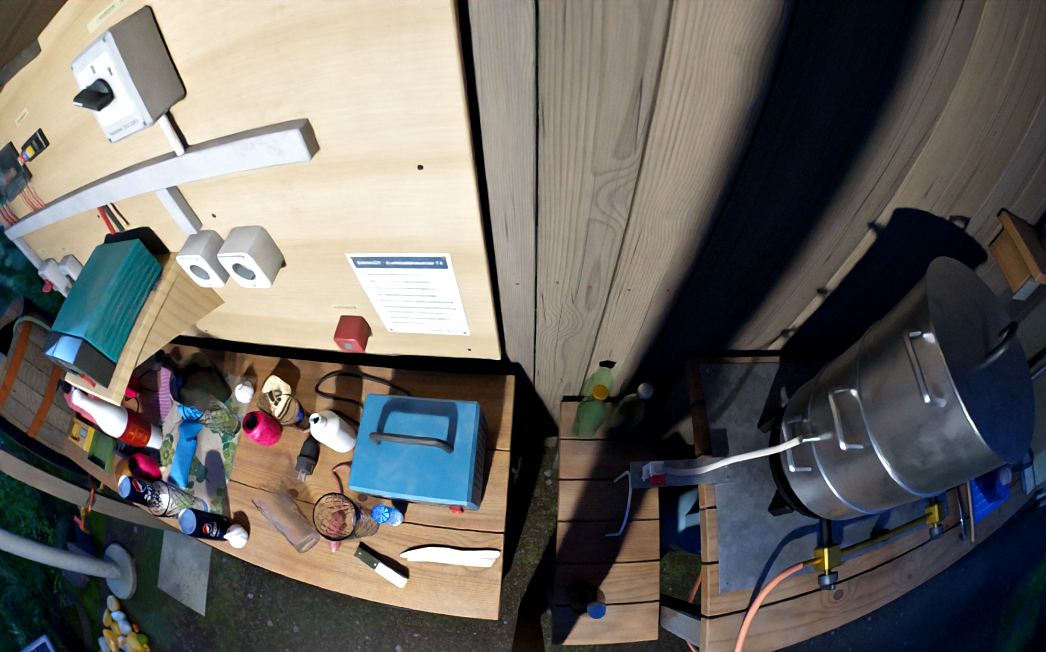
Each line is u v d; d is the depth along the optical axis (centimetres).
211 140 32.9
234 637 93.6
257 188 39.9
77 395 44.5
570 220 48.5
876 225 41.7
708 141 36.7
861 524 48.8
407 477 54.8
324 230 46.2
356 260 51.0
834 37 23.2
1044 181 20.2
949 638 53.8
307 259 51.3
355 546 59.2
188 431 66.7
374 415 60.5
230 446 69.0
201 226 44.5
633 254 53.0
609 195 44.6
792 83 28.8
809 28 23.5
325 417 62.6
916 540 43.0
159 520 101.1
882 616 81.8
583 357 80.0
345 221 44.8
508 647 103.0
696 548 94.6
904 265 47.3
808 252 48.7
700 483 55.0
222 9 21.2
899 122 27.9
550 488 137.4
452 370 89.4
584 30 28.5
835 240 45.7
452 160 37.1
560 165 41.6
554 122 37.0
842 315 61.7
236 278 47.1
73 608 64.1
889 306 57.6
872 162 33.6
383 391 77.2
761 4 23.1
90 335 32.7
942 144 27.4
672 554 119.7
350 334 61.4
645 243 51.0
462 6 27.1
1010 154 21.9
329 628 103.6
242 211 43.0
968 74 18.1
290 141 32.0
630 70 31.4
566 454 88.1
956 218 35.8
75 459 60.4
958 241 39.4
